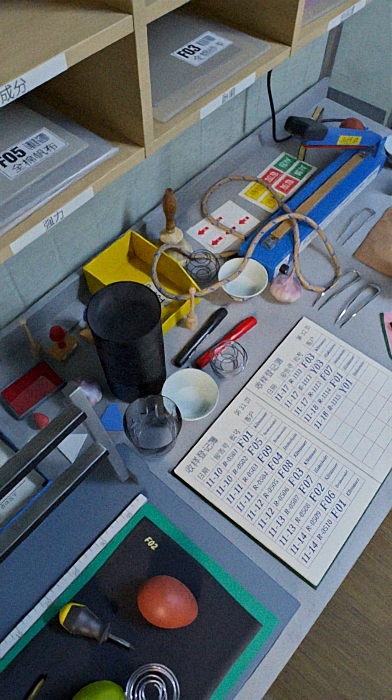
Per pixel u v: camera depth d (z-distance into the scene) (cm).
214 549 68.5
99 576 66.6
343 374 84.3
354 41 202.1
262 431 79.1
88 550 67.5
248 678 60.9
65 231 85.1
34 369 84.4
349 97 220.9
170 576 63.8
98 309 72.0
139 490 72.5
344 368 84.9
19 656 61.6
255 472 75.8
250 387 83.0
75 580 66.3
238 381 84.9
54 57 31.3
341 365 85.2
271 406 81.3
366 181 105.1
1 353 85.0
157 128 45.0
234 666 61.4
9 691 59.7
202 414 77.9
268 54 51.4
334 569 70.0
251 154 112.7
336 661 135.9
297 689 132.6
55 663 61.3
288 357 85.9
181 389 82.7
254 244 92.1
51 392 82.1
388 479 76.5
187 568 67.2
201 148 102.4
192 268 97.0
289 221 95.0
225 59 50.0
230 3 53.4
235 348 86.2
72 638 62.8
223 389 84.1
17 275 82.2
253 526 71.8
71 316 91.2
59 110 46.3
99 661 61.5
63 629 63.3
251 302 93.1
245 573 67.0
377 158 106.0
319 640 138.6
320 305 92.8
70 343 86.5
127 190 91.7
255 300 93.3
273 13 50.9
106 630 61.0
